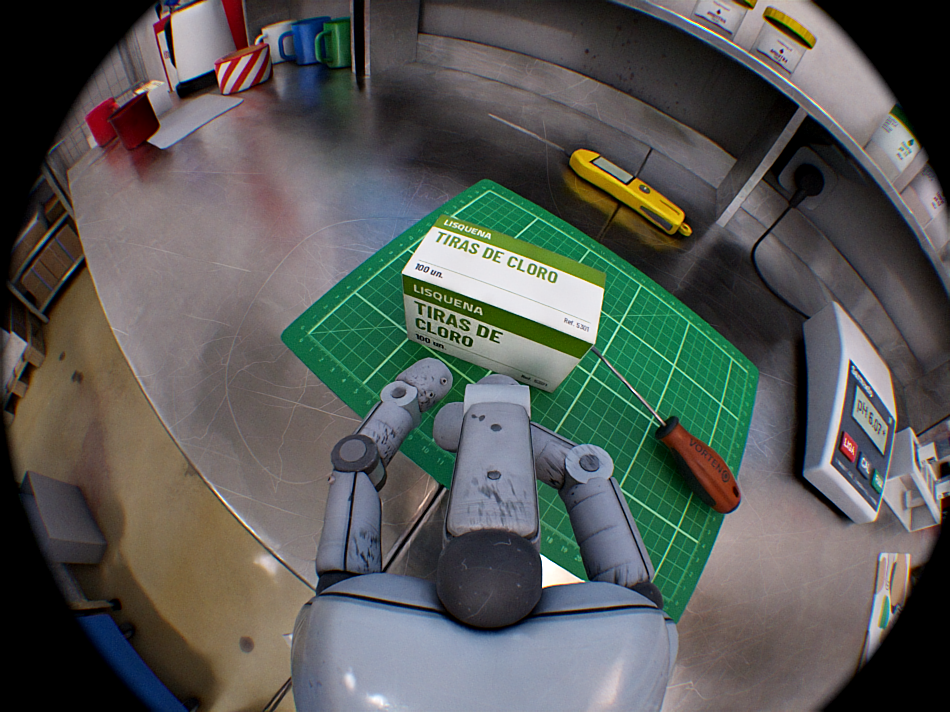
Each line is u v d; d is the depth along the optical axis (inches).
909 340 10.70
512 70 15.85
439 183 10.68
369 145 11.46
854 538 6.76
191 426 5.96
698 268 10.98
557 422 7.37
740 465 7.62
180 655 20.51
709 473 6.27
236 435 6.15
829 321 8.84
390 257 8.75
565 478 3.65
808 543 6.64
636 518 6.59
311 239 8.84
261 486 5.81
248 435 6.21
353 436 3.91
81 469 26.79
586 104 15.62
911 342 10.61
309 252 8.61
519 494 1.97
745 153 11.86
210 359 6.76
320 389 6.98
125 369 36.54
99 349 36.35
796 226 13.12
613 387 7.98
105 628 13.54
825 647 4.69
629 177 11.60
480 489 1.99
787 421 8.59
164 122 12.56
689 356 8.83
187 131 11.72
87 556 19.20
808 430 8.04
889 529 6.99
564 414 7.48
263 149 10.92
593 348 7.72
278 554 5.26
